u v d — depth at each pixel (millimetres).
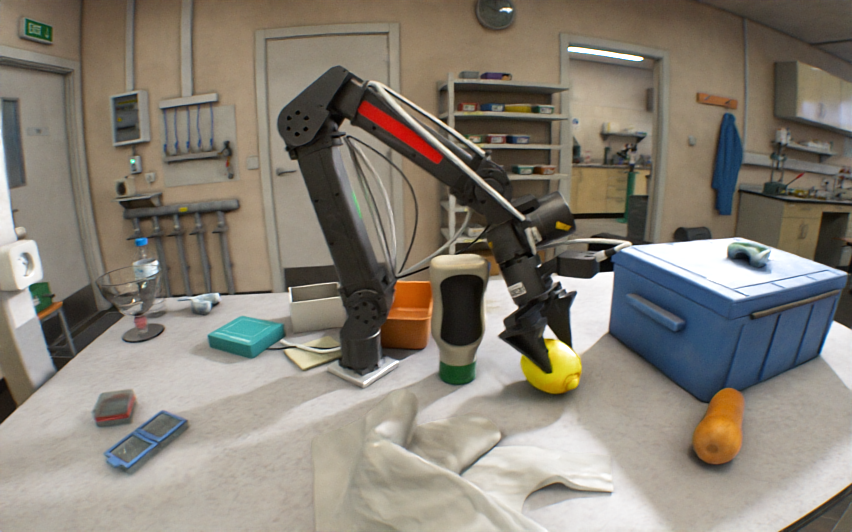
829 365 507
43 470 333
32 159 2062
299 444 447
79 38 2317
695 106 3210
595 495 358
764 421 418
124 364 594
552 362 511
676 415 464
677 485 351
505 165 3149
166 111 2657
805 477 311
